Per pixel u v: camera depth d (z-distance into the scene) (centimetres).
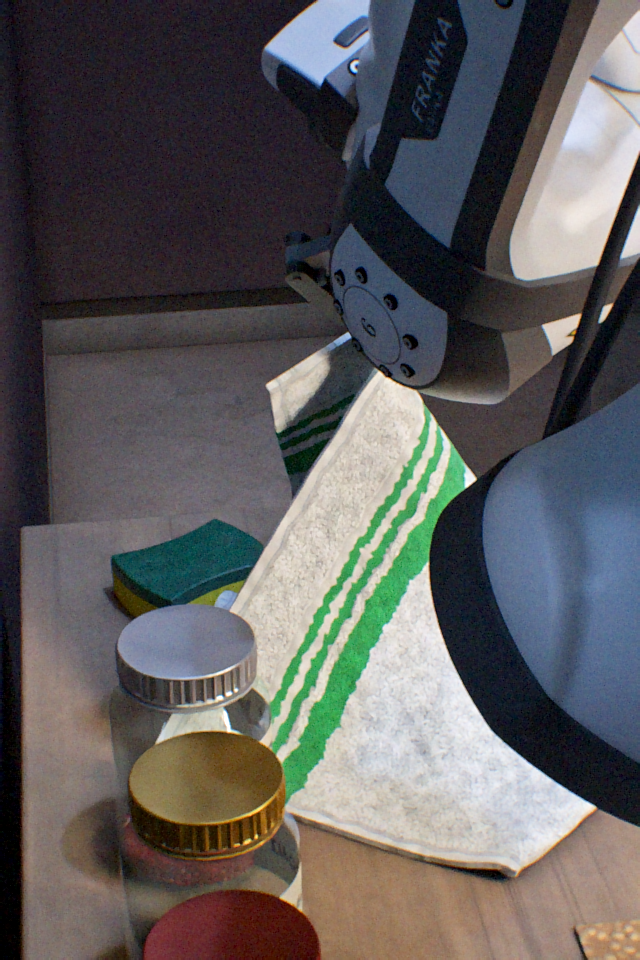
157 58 350.6
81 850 99.4
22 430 202.4
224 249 369.5
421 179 66.5
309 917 94.6
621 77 71.7
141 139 357.2
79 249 365.4
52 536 128.5
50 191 359.4
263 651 105.4
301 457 109.3
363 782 103.3
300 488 103.7
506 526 53.1
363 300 71.4
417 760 103.6
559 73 60.2
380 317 71.0
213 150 360.1
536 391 357.2
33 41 346.2
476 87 62.1
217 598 118.8
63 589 122.4
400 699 105.6
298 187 365.7
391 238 68.4
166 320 374.6
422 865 97.9
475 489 55.8
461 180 65.0
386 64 78.0
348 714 105.5
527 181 64.3
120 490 325.2
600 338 56.6
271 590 104.9
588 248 70.5
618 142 71.0
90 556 126.0
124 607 120.3
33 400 256.2
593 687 51.4
